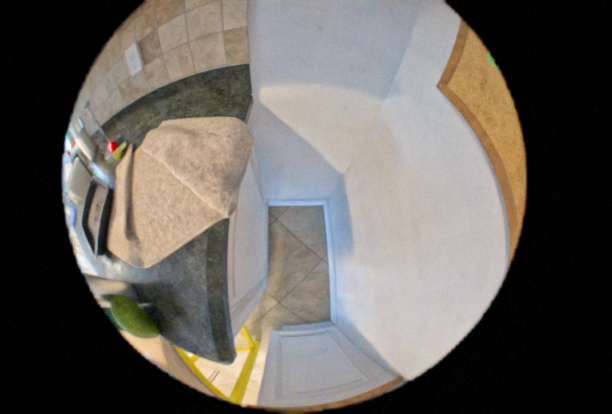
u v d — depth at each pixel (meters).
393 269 0.340
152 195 0.203
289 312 0.762
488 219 0.073
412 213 0.308
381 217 0.458
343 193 0.827
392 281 0.326
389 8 0.117
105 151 0.254
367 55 0.273
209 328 0.112
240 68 0.295
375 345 0.236
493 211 0.063
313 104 0.439
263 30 0.222
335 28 0.216
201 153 0.249
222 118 0.313
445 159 0.199
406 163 0.339
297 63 0.315
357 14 0.167
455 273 0.118
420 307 0.170
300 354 0.338
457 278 0.106
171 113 0.341
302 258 0.983
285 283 0.880
